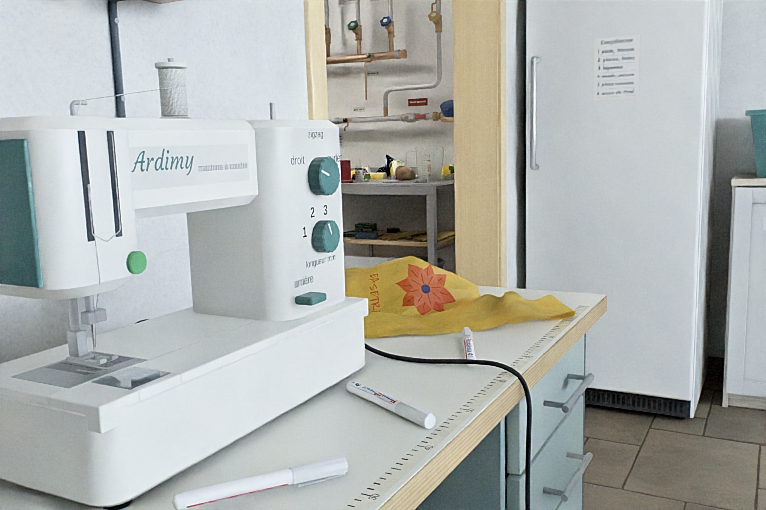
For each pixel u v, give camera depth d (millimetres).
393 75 3646
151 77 1139
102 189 545
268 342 685
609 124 2532
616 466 2302
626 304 2597
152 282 1163
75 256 528
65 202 520
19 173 513
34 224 516
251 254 749
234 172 700
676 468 2277
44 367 612
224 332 712
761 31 2869
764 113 2547
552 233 2685
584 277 2654
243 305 765
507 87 2607
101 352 652
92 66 1041
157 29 1145
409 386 805
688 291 2493
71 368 607
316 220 780
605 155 2554
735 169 2987
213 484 585
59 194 517
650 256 2534
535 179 2684
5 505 560
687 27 2371
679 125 2427
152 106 1144
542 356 909
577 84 2562
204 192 665
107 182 548
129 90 1102
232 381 640
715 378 3099
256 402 671
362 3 3666
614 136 2530
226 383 633
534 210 2704
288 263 746
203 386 607
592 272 2637
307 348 741
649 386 2603
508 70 2608
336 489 570
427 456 625
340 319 795
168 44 1167
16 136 512
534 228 2714
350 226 3898
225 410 633
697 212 2443
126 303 1118
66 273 526
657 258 2524
